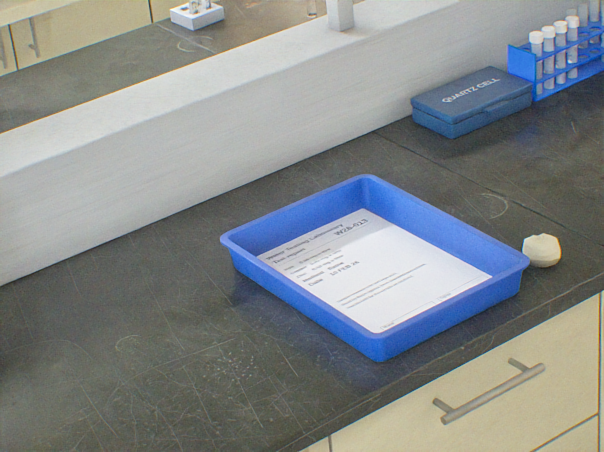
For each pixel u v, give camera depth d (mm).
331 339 1930
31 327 2017
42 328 2013
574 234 2098
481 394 1998
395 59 2396
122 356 1939
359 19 2406
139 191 2195
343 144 2393
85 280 2108
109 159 2144
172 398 1852
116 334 1984
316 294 2014
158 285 2080
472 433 2016
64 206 2127
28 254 2121
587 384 2129
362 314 1963
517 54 2453
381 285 2018
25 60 4057
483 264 2027
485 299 1939
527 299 1969
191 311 2016
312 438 1792
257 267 2008
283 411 1809
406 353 1889
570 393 2113
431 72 2452
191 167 2235
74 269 2136
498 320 1934
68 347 1968
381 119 2425
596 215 2136
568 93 2478
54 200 2114
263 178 2319
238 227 2095
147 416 1825
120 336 1979
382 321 1945
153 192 2210
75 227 2151
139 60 2751
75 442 1793
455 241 2063
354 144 2390
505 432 2057
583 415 2149
